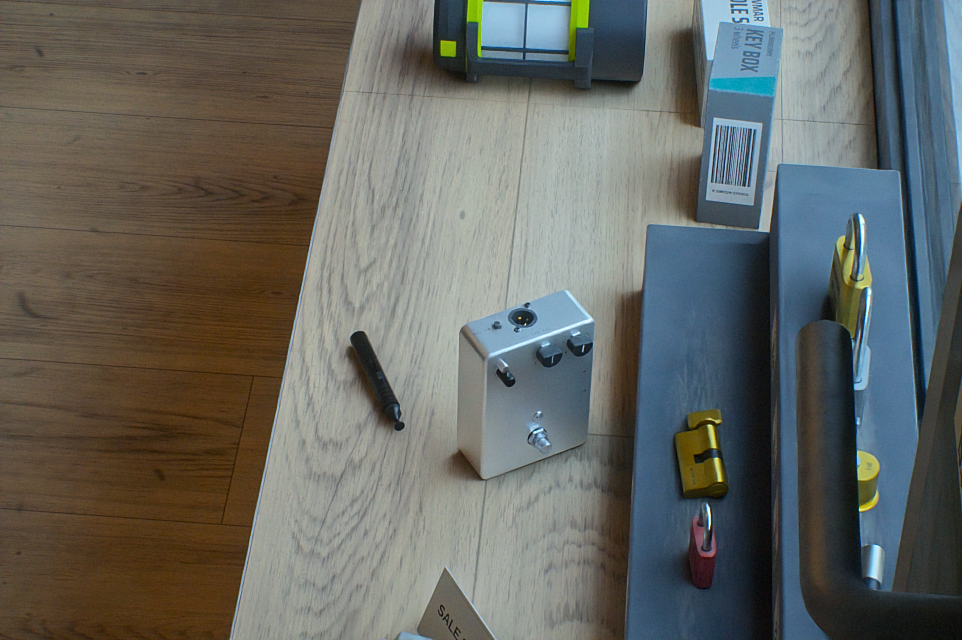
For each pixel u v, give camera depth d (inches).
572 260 86.57
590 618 74.42
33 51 139.01
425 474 78.73
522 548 76.47
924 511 39.44
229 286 124.67
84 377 119.57
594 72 92.78
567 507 77.79
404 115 92.50
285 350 121.27
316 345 83.08
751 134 85.52
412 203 88.70
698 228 83.58
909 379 74.16
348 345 83.11
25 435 116.57
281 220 128.57
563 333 76.30
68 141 133.08
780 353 74.95
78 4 142.46
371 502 77.78
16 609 108.62
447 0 92.02
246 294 124.25
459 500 77.92
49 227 127.77
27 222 128.03
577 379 77.85
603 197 89.17
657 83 94.29
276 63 138.64
